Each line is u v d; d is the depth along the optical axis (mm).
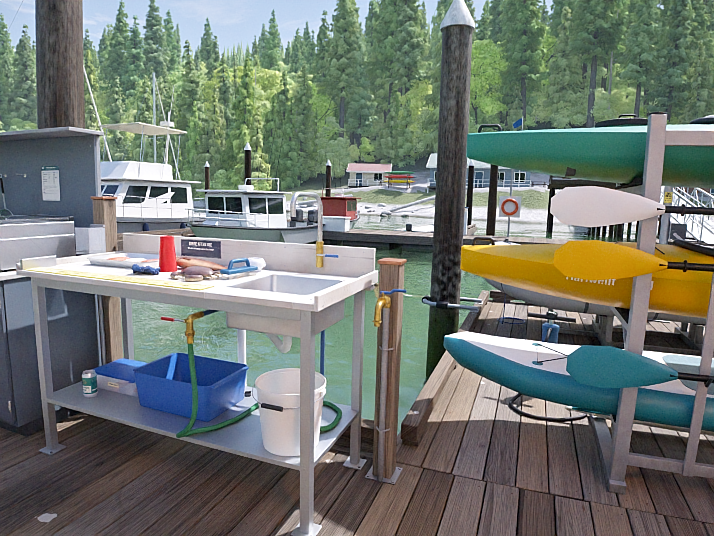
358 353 2140
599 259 1914
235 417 2032
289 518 1829
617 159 2010
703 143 1777
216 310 1900
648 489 2044
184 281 1911
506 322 4977
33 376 2354
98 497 1901
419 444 2433
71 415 2603
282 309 1650
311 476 1717
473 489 2047
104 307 2633
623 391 1980
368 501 1952
